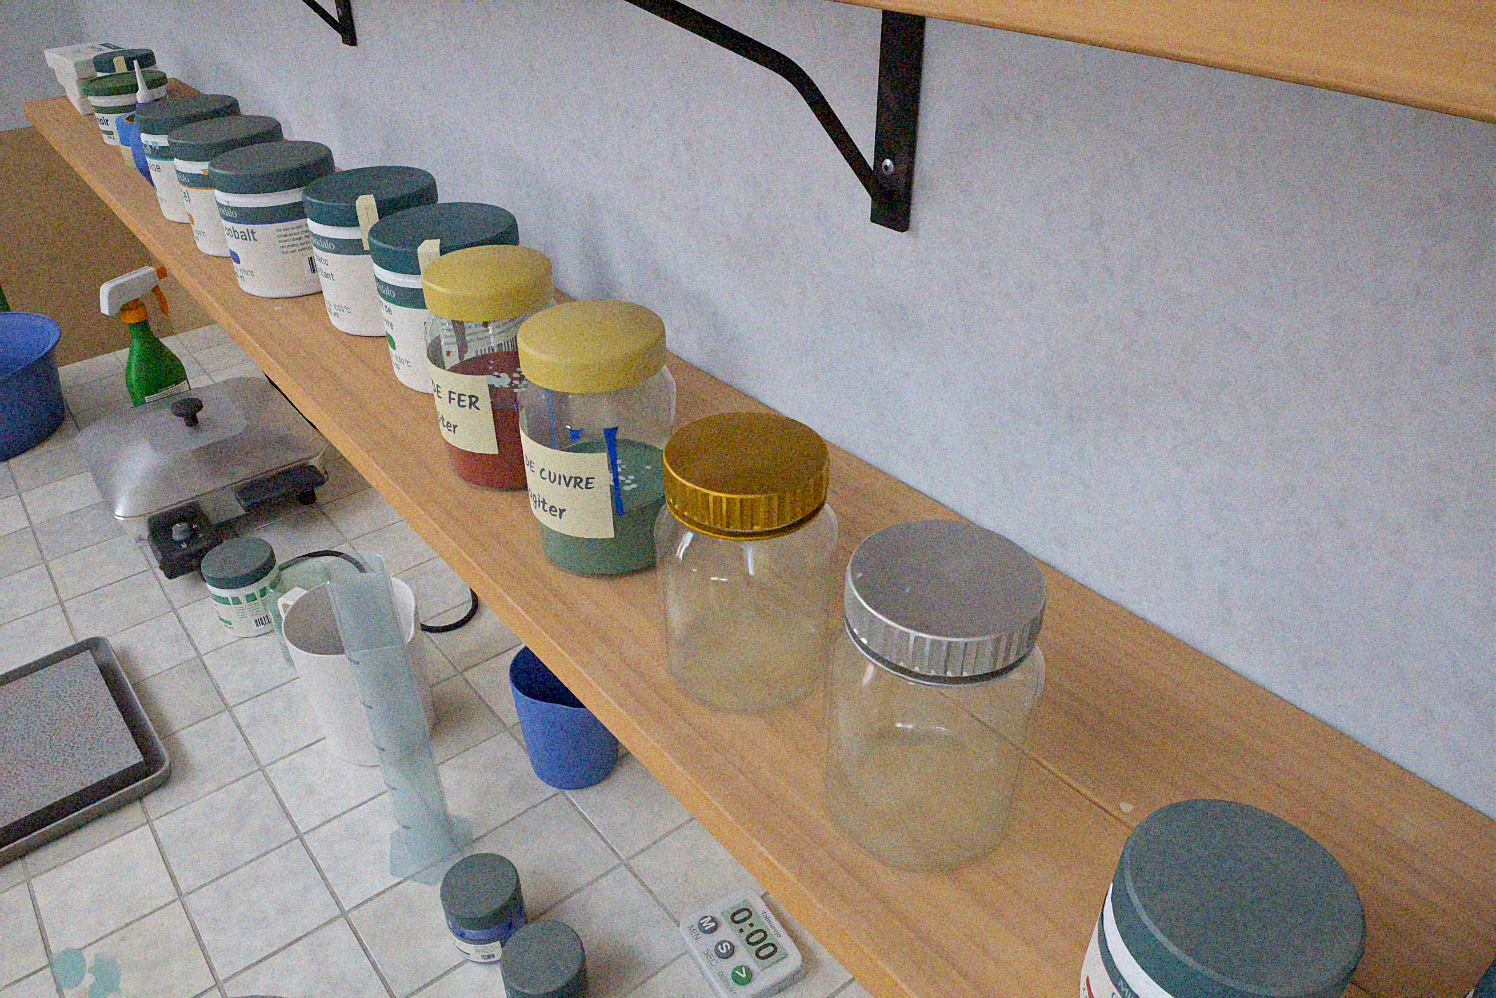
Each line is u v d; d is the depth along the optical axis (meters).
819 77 0.515
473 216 0.653
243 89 1.297
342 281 0.714
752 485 0.374
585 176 0.723
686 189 0.637
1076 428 0.471
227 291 0.815
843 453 0.599
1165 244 0.403
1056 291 0.452
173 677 1.052
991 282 0.479
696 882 0.849
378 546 1.242
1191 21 0.149
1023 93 0.428
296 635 0.927
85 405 1.552
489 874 0.781
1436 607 0.369
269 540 1.254
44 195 2.161
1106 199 0.416
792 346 0.612
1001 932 0.342
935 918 0.346
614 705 0.433
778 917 0.821
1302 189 0.354
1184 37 0.151
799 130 0.541
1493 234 0.313
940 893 0.355
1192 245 0.394
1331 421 0.376
